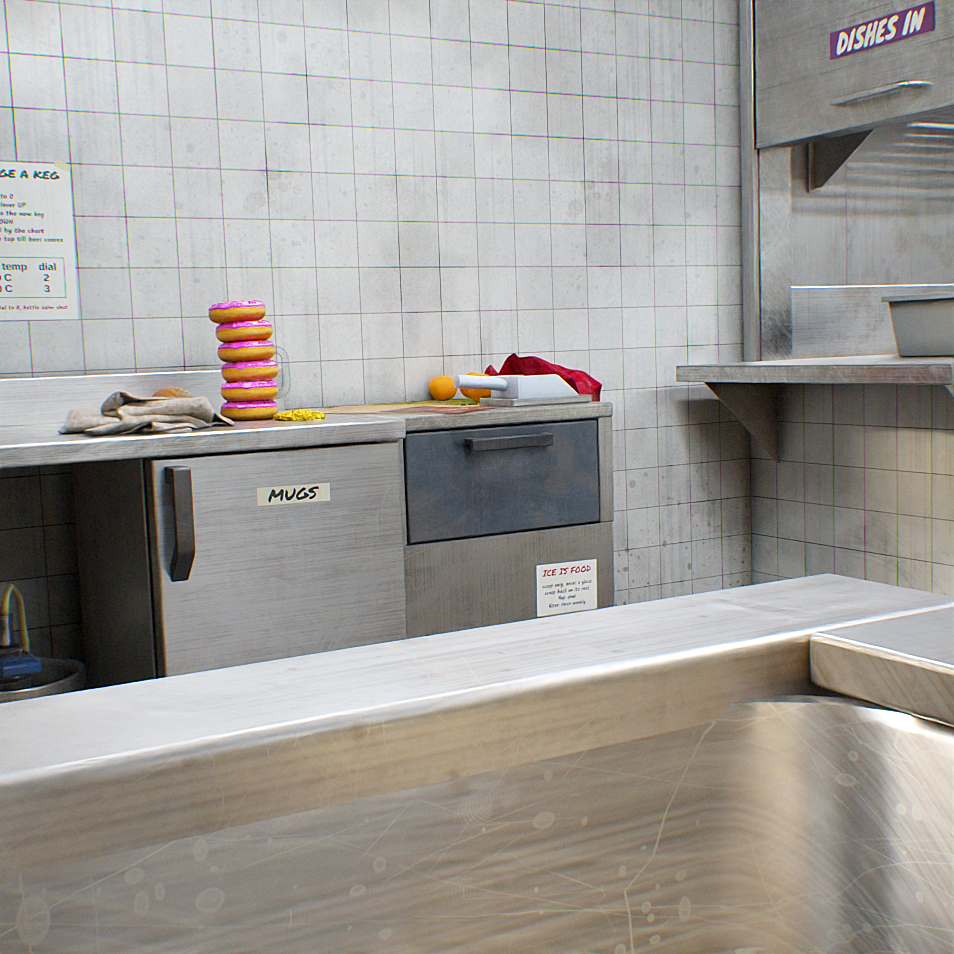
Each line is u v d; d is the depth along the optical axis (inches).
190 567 82.77
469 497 96.80
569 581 101.78
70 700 11.34
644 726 12.03
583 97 122.40
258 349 93.46
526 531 99.72
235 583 85.26
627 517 128.37
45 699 11.40
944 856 11.63
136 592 87.49
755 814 12.61
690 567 132.66
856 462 122.57
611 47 123.52
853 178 139.73
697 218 129.92
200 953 10.08
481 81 117.05
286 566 86.91
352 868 10.67
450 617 96.83
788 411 129.94
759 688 12.68
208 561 84.27
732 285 132.69
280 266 109.08
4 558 99.99
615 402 126.68
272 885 10.33
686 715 12.26
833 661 12.63
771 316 132.73
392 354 114.68
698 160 129.46
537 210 120.85
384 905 10.84
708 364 127.30
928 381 100.47
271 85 107.60
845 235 139.77
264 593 86.29
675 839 12.30
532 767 11.46
